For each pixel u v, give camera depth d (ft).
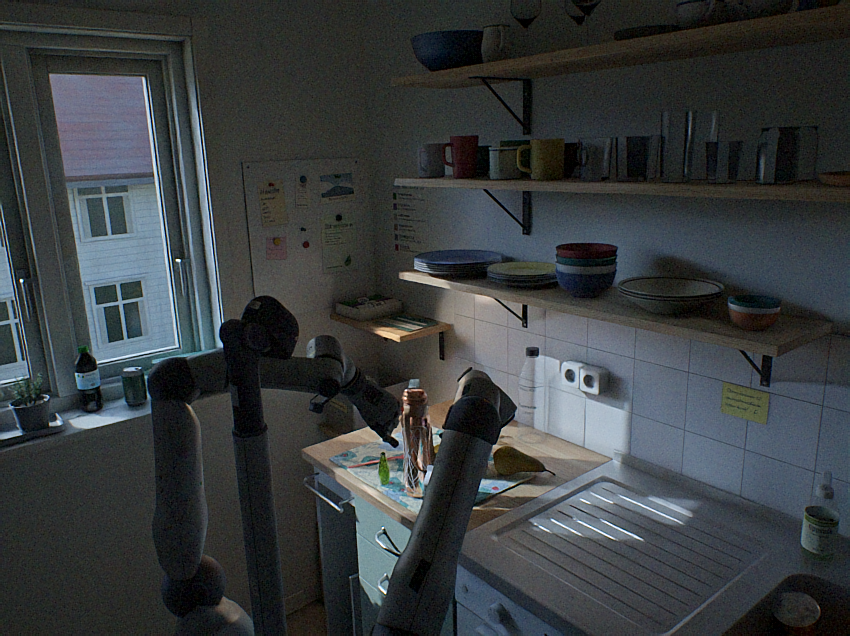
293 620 8.525
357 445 6.551
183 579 3.899
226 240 7.258
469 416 3.640
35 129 6.228
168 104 7.017
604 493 5.542
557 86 5.877
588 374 5.964
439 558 3.438
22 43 6.051
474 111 6.717
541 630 4.324
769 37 3.984
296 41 7.410
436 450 6.258
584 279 5.203
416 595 3.364
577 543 4.866
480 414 3.645
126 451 7.018
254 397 3.262
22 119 6.151
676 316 4.716
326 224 7.994
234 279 7.436
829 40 4.199
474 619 4.899
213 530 7.802
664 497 5.402
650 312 4.849
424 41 5.913
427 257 6.760
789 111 4.454
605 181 4.898
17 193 6.315
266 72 7.258
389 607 3.414
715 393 5.191
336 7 7.638
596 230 5.828
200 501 4.012
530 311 6.559
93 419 6.558
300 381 4.203
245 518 3.379
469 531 5.025
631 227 5.551
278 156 7.511
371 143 8.167
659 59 4.912
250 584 3.488
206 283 7.500
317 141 7.779
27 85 6.130
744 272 4.882
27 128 6.188
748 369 4.951
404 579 3.408
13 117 6.105
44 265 6.468
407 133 7.598
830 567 4.454
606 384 5.959
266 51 7.218
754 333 4.246
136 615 7.393
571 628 4.024
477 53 5.934
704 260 5.106
